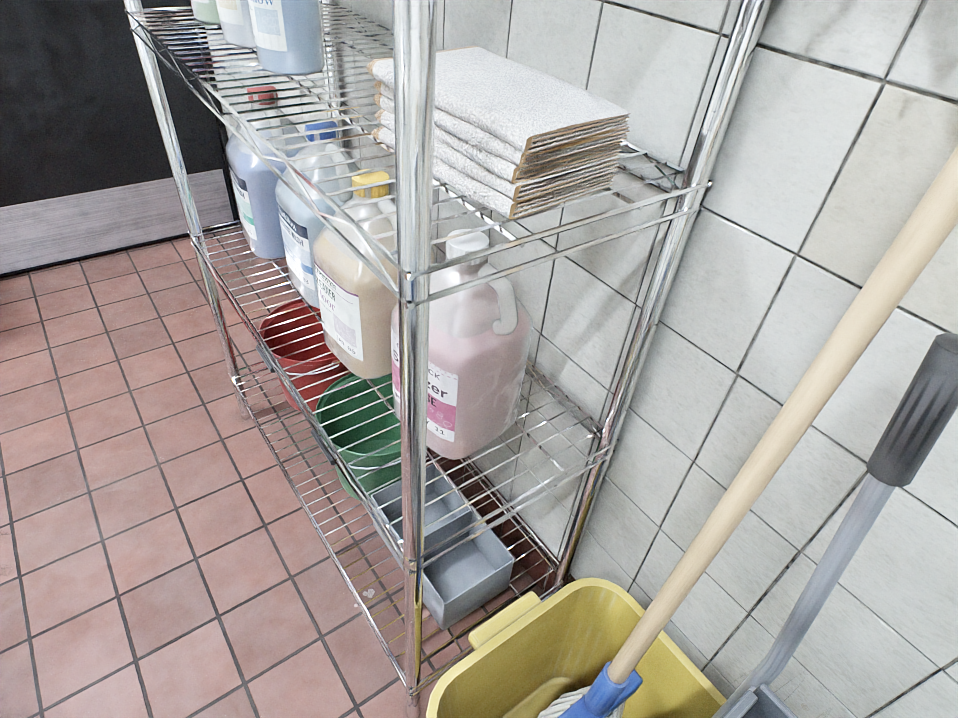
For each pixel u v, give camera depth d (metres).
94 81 1.781
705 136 0.554
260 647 1.126
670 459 0.788
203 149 2.076
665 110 0.612
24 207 1.859
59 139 1.812
